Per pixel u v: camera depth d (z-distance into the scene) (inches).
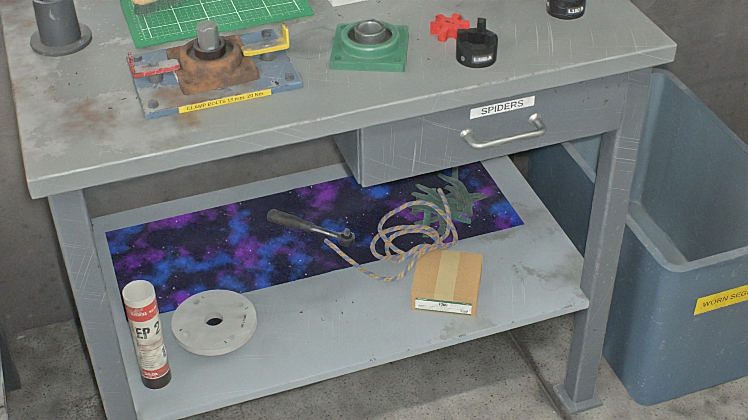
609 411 90.32
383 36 66.29
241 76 63.69
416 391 92.30
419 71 65.63
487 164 95.88
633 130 72.58
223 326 77.86
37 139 60.76
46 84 65.09
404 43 67.02
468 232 88.70
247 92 63.28
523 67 65.85
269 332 80.50
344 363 78.05
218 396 75.80
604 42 67.99
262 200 92.20
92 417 90.47
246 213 90.90
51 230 92.32
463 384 92.83
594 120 70.28
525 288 83.76
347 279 84.78
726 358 89.82
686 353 87.16
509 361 94.79
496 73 65.36
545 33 68.90
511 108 67.19
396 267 85.77
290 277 84.82
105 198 92.20
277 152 95.41
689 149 98.33
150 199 93.87
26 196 89.37
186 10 71.42
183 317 78.60
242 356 78.68
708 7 102.04
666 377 88.46
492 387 92.53
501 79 64.87
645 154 105.49
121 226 90.00
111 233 89.14
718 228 96.41
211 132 61.04
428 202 89.76
